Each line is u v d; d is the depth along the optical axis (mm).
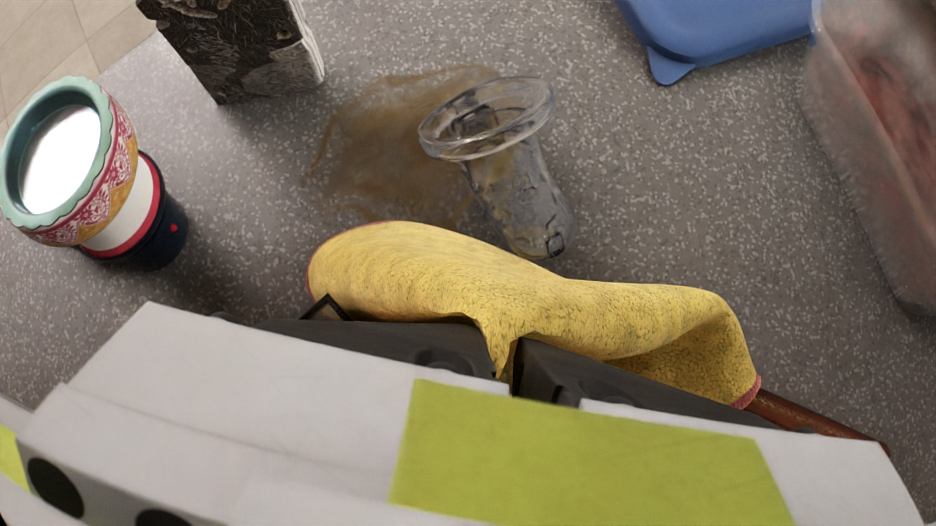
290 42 295
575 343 153
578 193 321
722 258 312
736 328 216
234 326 73
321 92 339
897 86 339
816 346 299
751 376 221
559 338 148
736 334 217
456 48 344
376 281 200
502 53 343
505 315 130
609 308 165
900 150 327
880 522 60
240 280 312
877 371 294
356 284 220
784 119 332
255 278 312
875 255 311
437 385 51
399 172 326
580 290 163
